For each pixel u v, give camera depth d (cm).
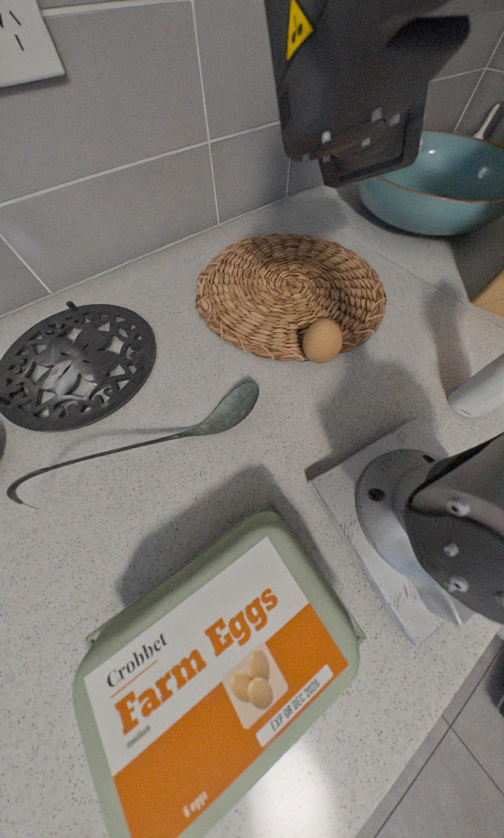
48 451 23.8
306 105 10.0
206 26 24.8
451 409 25.5
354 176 23.2
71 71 21.9
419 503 11.3
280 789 14.2
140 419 25.3
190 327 31.1
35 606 18.3
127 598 18.5
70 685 16.3
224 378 27.5
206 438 24.3
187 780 10.0
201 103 29.0
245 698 11.1
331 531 20.5
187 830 9.4
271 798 14.0
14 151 23.3
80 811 13.8
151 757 10.3
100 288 34.8
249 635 12.1
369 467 20.2
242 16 25.7
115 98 24.7
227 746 10.4
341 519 19.2
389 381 27.2
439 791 68.0
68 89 22.6
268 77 31.0
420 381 27.1
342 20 7.5
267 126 35.3
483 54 48.6
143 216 34.1
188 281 35.2
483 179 42.1
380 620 17.8
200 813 9.6
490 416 25.1
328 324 22.8
